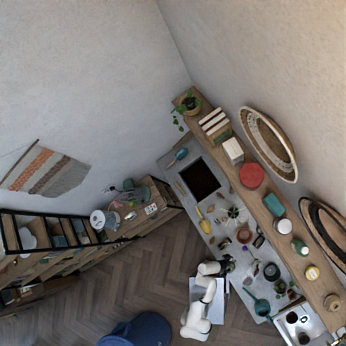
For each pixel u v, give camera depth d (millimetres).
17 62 643
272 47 356
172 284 2527
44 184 1307
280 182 942
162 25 866
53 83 821
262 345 1970
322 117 355
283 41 313
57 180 1389
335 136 349
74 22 652
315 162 495
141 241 2801
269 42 352
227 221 1656
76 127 1125
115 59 903
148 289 2608
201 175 1860
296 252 849
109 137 1366
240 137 1146
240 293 1481
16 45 589
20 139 946
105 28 744
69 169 1365
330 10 182
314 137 430
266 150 751
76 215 2063
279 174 718
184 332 1049
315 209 628
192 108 1202
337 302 730
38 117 915
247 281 1489
